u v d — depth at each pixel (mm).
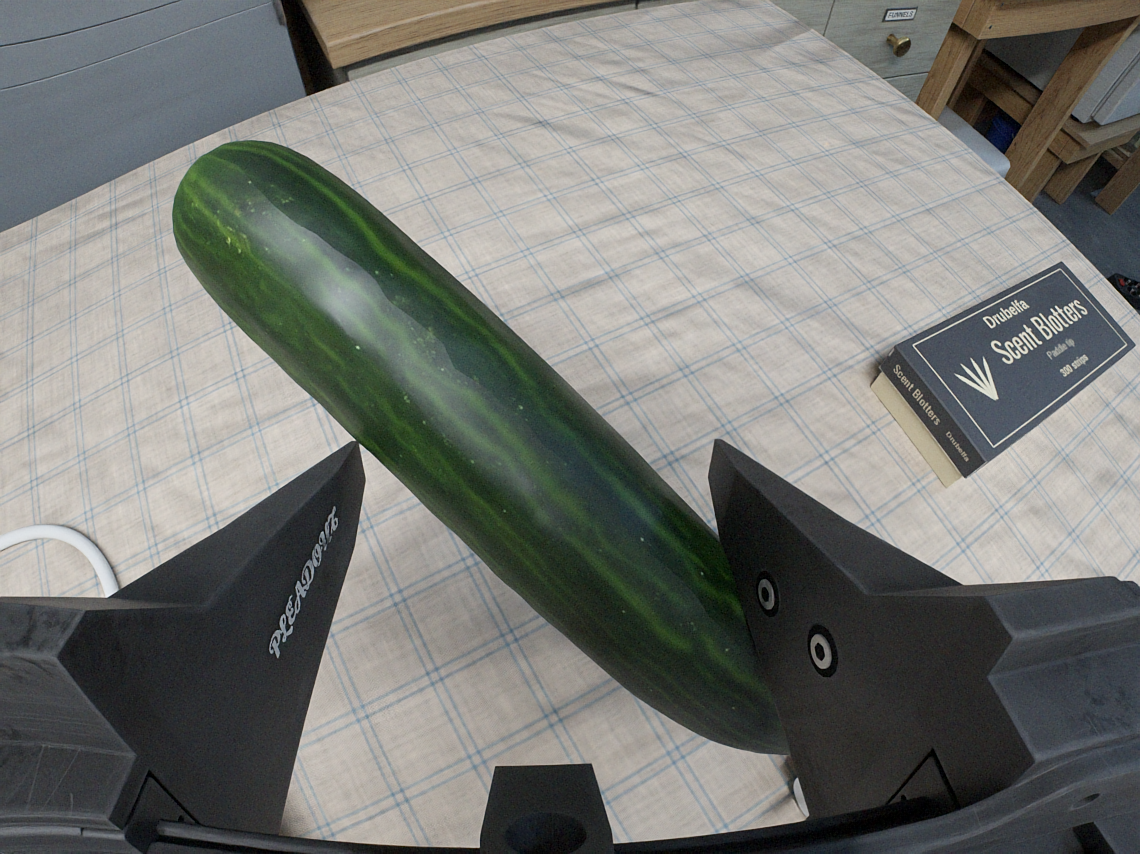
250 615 79
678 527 113
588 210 333
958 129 1467
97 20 349
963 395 247
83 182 432
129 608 55
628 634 110
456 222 325
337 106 378
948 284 325
